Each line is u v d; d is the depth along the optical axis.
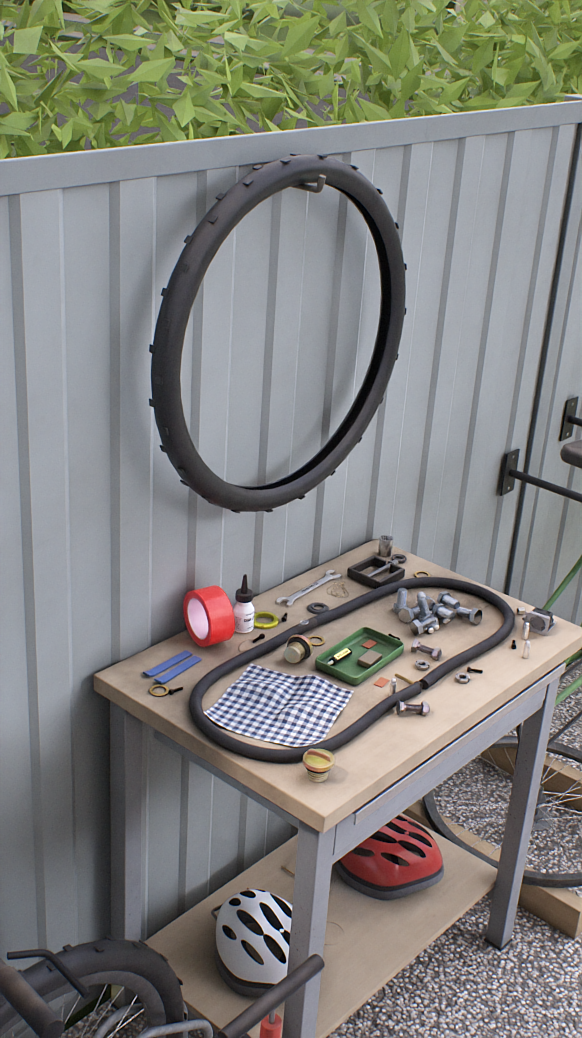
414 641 2.393
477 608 2.578
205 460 2.304
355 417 2.537
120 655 2.309
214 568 2.436
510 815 2.721
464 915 2.962
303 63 3.052
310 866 2.052
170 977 2.125
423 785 2.253
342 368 2.533
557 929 2.938
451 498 3.079
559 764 3.383
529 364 3.131
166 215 2.035
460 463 3.054
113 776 2.376
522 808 2.691
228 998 2.460
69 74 2.619
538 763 2.645
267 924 2.480
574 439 3.501
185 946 2.577
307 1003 2.191
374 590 2.574
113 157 1.896
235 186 2.033
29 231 1.827
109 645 2.290
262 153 2.140
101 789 2.416
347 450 2.480
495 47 4.076
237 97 3.073
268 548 2.550
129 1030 2.593
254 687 2.237
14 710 2.158
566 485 3.564
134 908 2.519
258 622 2.450
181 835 2.676
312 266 2.363
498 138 2.696
